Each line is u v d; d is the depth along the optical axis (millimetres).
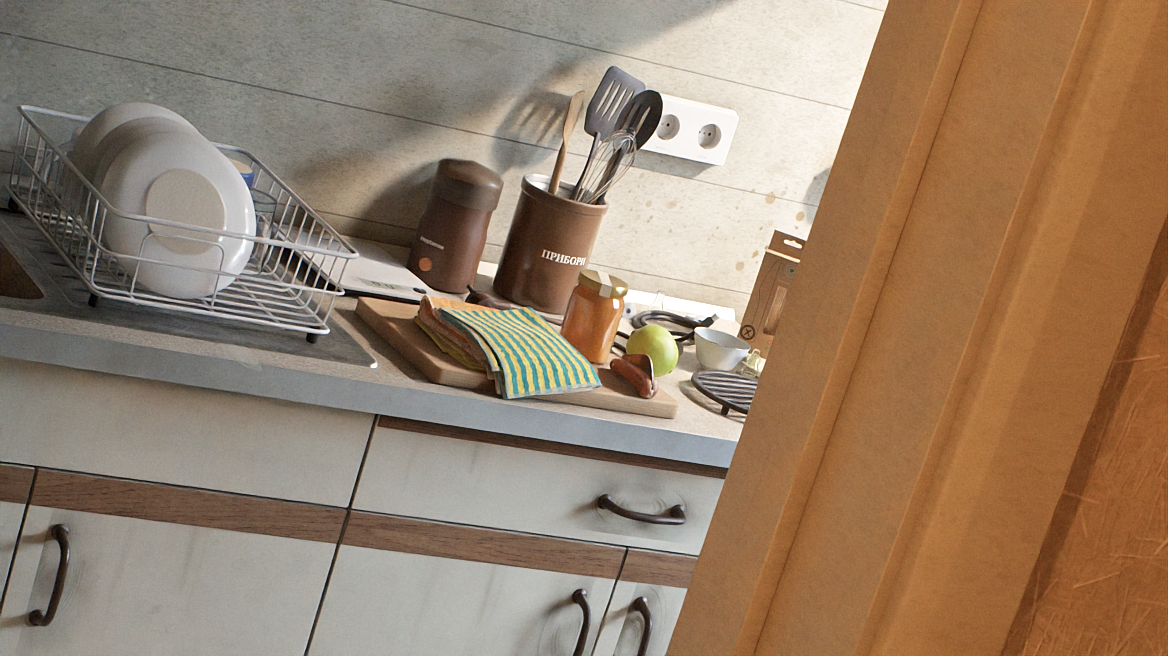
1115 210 1265
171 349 3380
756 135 4304
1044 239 1258
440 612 3748
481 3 4017
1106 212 1263
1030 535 1324
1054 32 1247
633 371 3763
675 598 3905
